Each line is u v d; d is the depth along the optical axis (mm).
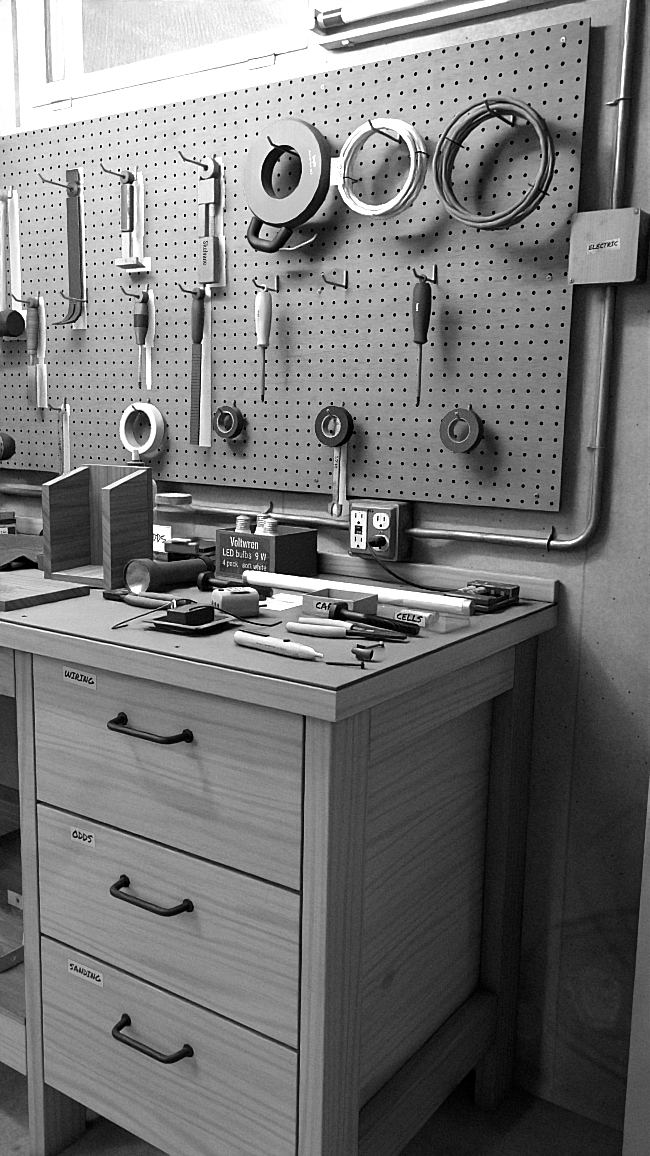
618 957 1706
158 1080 1461
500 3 1574
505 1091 1817
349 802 1257
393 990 1499
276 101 1838
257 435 1963
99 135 2092
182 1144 1449
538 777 1745
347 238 1792
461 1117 1773
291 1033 1302
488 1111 1783
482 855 1713
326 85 1776
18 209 2258
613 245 1501
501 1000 1752
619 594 1622
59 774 1498
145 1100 1483
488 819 1705
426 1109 1550
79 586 1646
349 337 1816
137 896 1436
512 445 1666
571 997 1765
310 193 1741
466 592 1615
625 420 1580
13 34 2232
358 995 1332
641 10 1490
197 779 1339
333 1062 1298
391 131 1716
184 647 1319
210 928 1361
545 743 1729
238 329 1955
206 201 1924
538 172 1508
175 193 1999
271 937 1300
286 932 1285
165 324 2059
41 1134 1640
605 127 1540
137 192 2054
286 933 1285
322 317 1843
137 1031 1473
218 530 1851
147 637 1370
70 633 1392
